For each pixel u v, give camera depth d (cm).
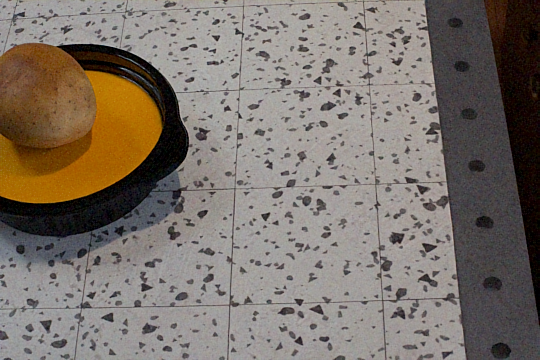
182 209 77.7
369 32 88.3
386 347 69.4
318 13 90.1
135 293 73.3
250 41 88.4
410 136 80.8
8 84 75.5
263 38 88.6
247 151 80.8
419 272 72.9
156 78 80.4
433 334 69.8
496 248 74.1
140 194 77.4
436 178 78.0
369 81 84.7
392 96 83.5
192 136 82.1
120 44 89.3
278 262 74.2
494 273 72.8
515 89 166.1
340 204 77.1
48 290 73.9
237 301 72.4
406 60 85.9
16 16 92.6
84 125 76.5
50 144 76.3
